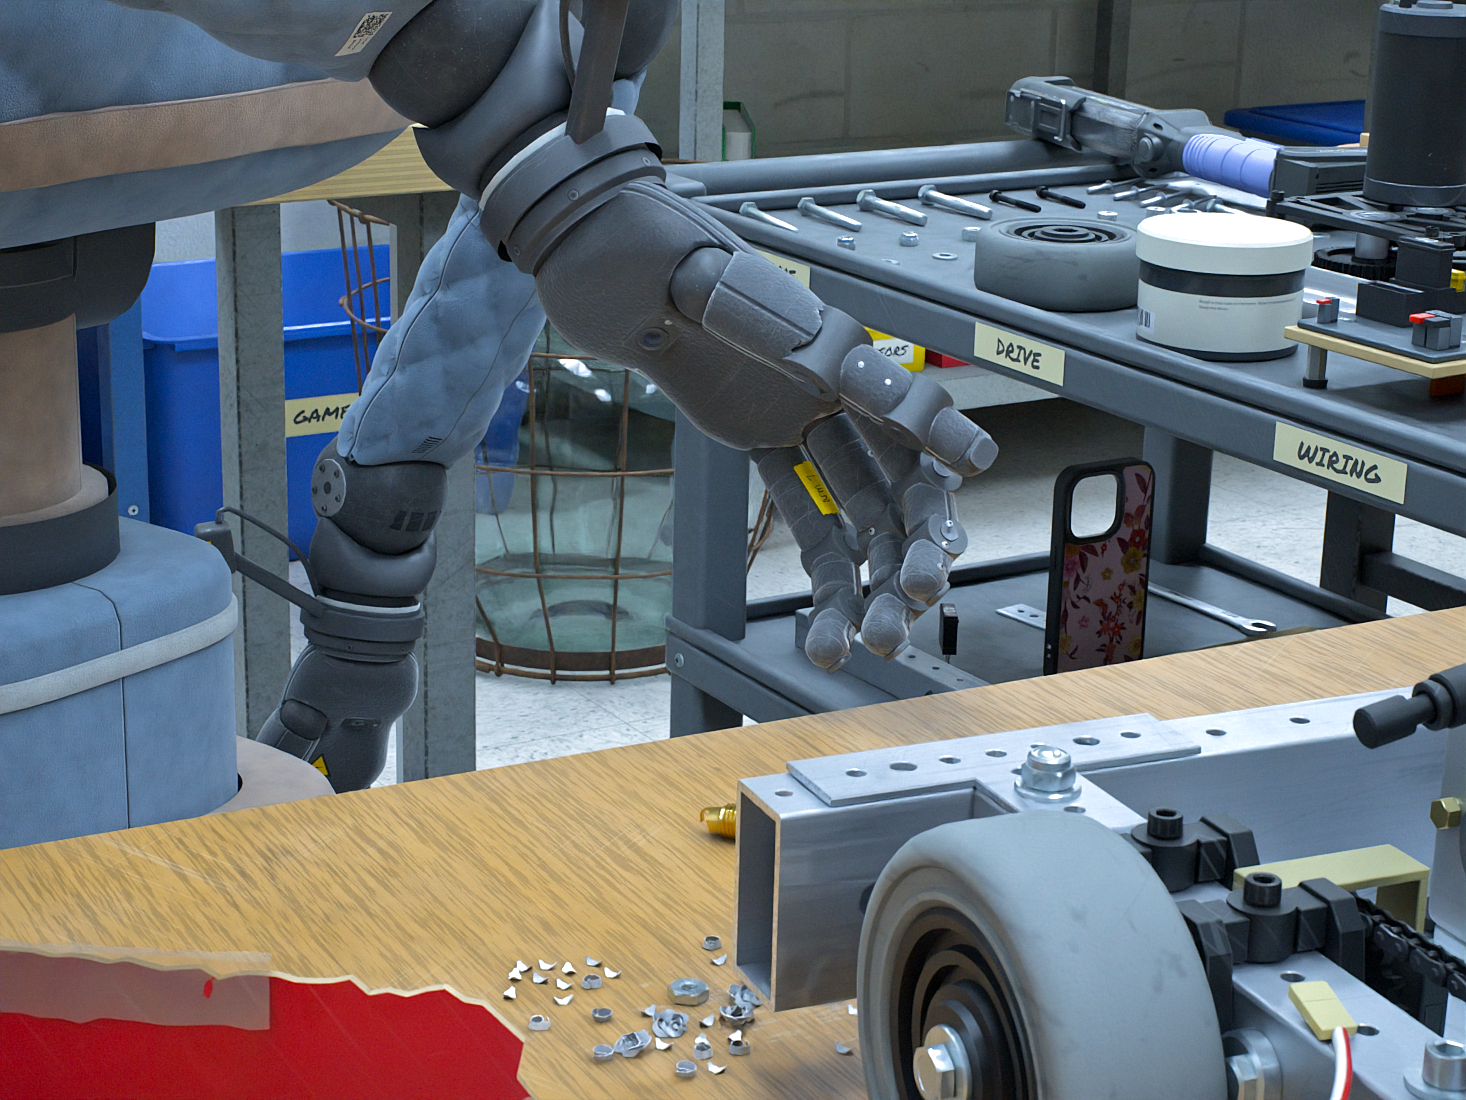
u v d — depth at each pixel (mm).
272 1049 608
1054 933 547
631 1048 690
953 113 4445
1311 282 1608
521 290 1374
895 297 1606
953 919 577
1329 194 1690
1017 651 1872
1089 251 1544
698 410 944
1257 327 1439
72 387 1195
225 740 1247
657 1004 719
